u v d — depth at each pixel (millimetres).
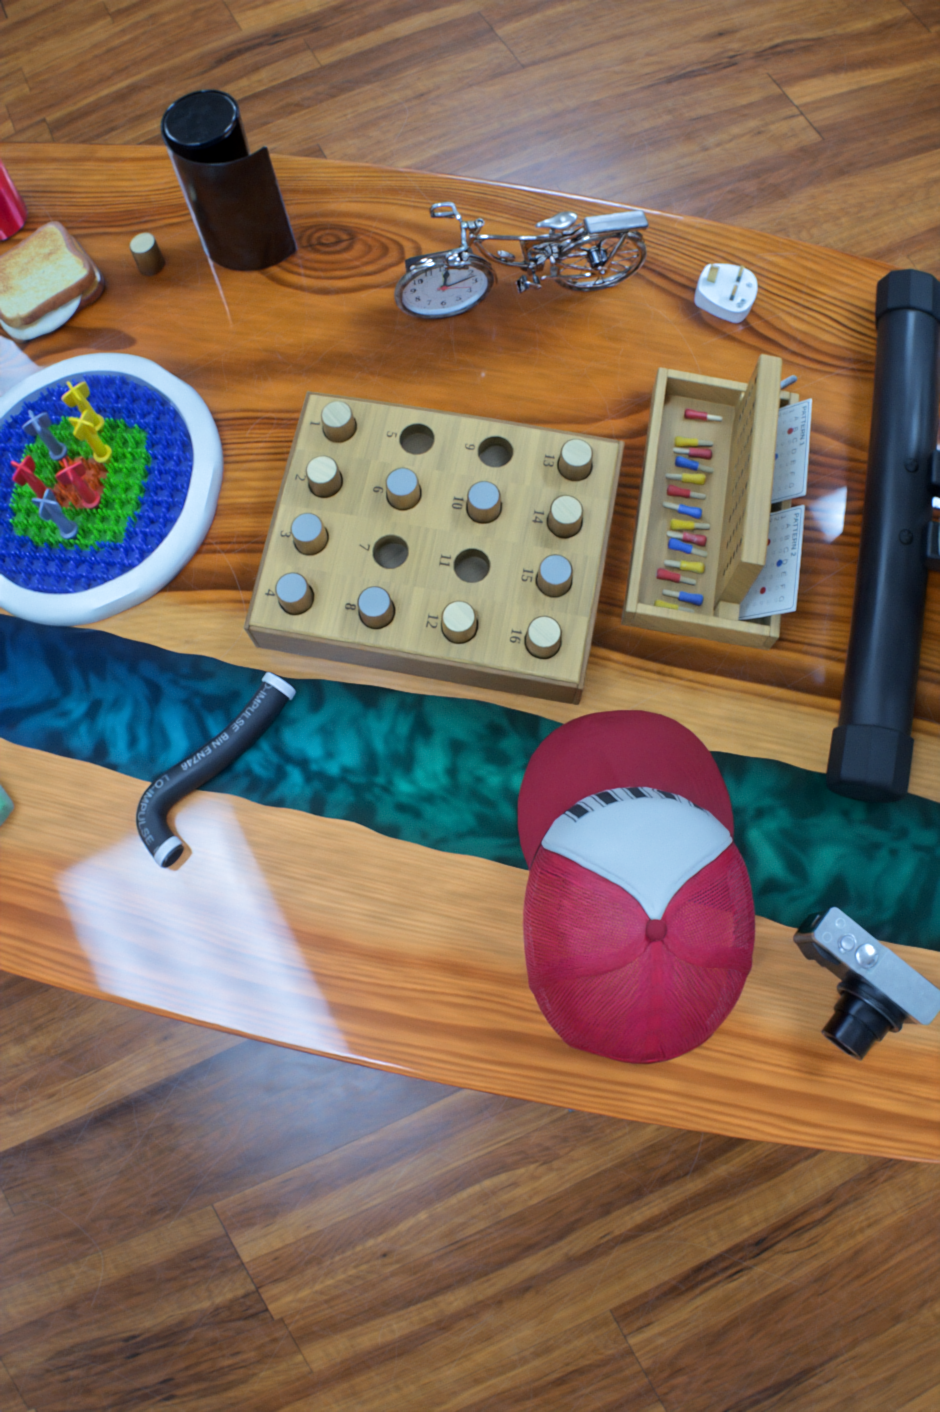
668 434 947
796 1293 1497
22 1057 1576
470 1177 1542
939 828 880
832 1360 1472
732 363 968
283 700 887
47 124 1943
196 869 878
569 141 1909
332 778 892
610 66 1953
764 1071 842
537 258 930
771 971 858
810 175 1895
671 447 944
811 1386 1464
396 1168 1545
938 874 872
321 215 1005
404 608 864
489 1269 1512
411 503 876
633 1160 1545
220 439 955
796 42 1975
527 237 890
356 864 878
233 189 865
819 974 857
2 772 894
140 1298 1499
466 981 859
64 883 875
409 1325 1494
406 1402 1467
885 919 865
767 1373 1470
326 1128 1557
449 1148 1551
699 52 1964
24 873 877
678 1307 1496
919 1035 845
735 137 1914
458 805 887
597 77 1946
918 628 859
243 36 1982
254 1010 854
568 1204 1532
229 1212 1530
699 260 992
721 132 1916
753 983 856
